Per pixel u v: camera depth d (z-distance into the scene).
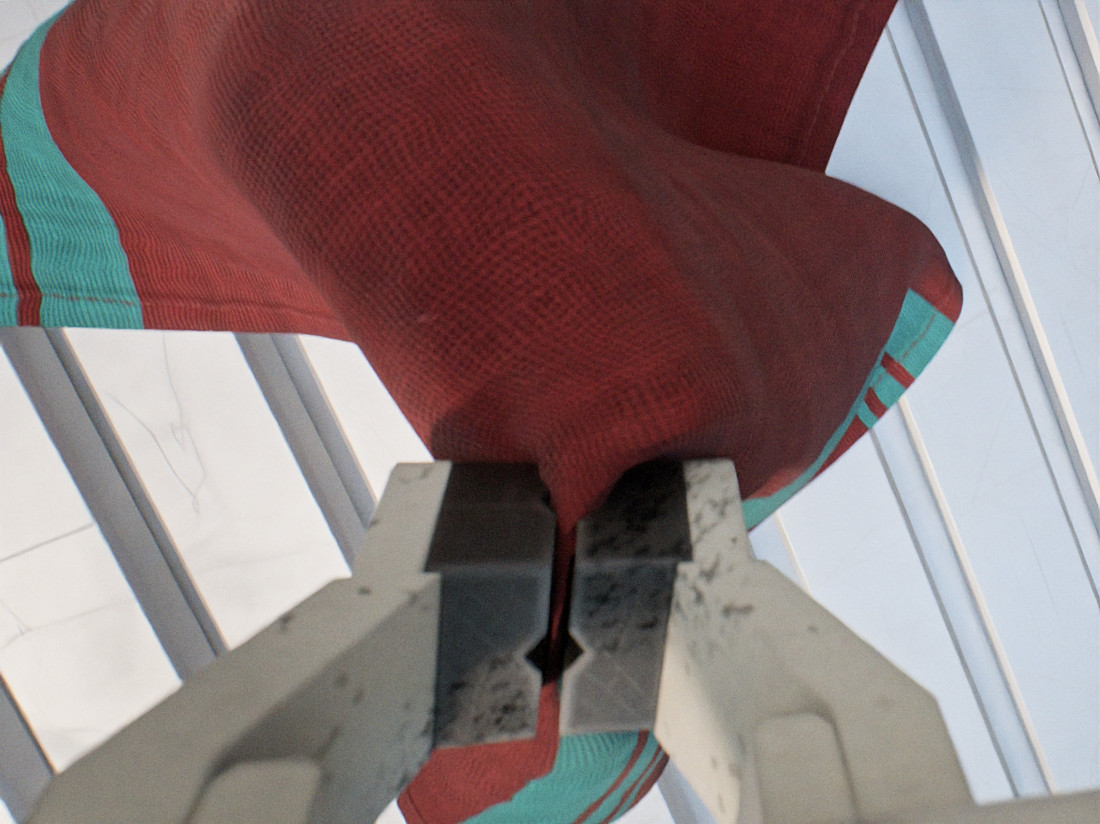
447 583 0.074
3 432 0.186
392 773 0.073
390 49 0.093
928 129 0.235
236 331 0.189
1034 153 0.229
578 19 0.149
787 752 0.061
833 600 0.225
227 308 0.185
